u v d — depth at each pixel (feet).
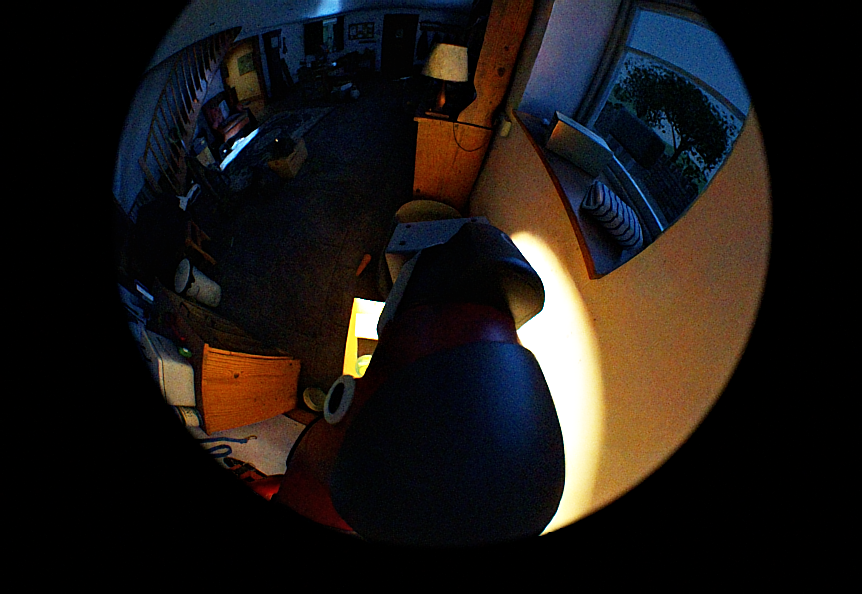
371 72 13.842
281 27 6.631
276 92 9.920
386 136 7.768
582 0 0.870
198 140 3.605
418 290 0.311
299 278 3.634
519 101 2.458
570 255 1.301
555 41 1.549
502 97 2.886
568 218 1.390
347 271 4.046
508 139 2.867
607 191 1.239
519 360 0.171
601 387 0.568
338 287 3.770
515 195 2.486
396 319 0.270
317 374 2.452
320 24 9.276
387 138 7.672
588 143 1.503
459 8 8.255
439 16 10.381
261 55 6.593
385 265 4.160
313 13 6.625
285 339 2.677
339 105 9.719
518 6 1.522
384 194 5.676
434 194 4.930
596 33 1.209
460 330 0.217
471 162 4.075
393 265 0.536
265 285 3.242
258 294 3.039
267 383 1.306
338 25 9.875
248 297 2.879
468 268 0.274
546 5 1.248
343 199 5.309
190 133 2.736
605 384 0.554
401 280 0.373
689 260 0.327
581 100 2.163
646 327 0.479
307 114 8.665
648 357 0.376
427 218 5.007
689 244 0.341
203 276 2.007
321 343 2.905
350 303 3.613
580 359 0.861
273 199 4.813
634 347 0.499
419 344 0.201
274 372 1.580
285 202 4.844
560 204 1.519
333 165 6.168
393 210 5.357
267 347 2.020
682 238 0.390
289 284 3.471
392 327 0.257
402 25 11.068
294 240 4.188
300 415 1.524
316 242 4.320
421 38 11.976
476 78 2.658
